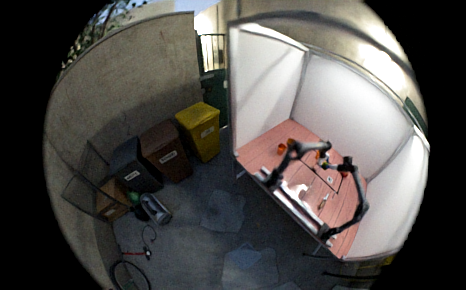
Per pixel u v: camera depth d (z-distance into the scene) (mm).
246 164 1019
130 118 1069
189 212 1338
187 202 1436
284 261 848
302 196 788
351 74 549
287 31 1026
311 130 1353
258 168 990
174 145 1171
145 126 1312
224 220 1294
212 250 1003
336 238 467
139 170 1029
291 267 762
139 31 446
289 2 544
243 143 1145
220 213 1359
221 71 1629
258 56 583
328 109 1005
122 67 610
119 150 932
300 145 542
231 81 568
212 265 854
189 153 2055
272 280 666
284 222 1238
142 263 612
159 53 845
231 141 964
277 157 1070
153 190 1406
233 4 1096
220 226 1236
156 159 1084
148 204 1030
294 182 882
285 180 901
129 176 959
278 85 915
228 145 2195
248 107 856
